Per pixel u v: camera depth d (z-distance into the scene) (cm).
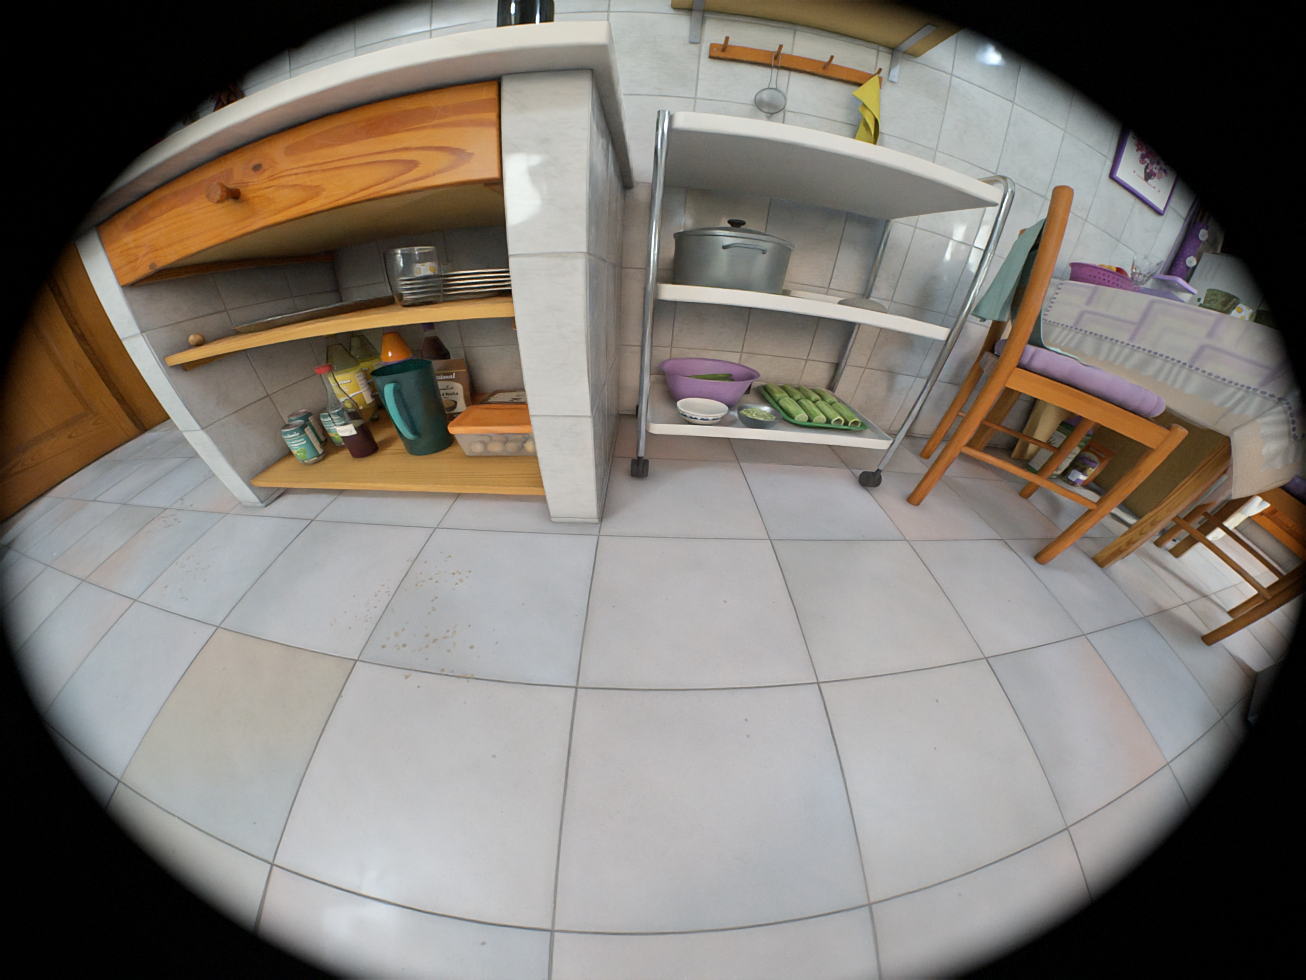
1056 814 20.4
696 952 14.8
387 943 11.9
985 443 102.0
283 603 44.0
